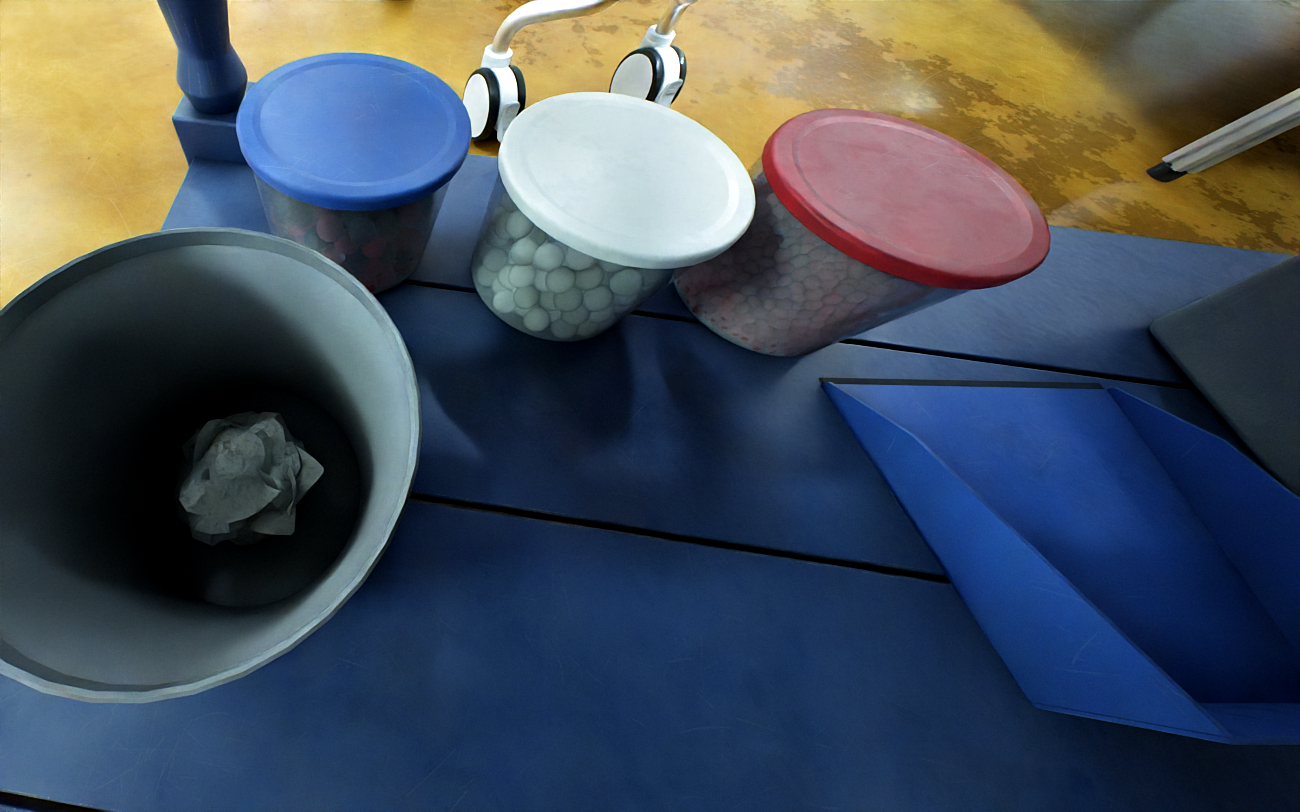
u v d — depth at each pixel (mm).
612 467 297
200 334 243
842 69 895
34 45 849
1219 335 328
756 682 243
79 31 876
